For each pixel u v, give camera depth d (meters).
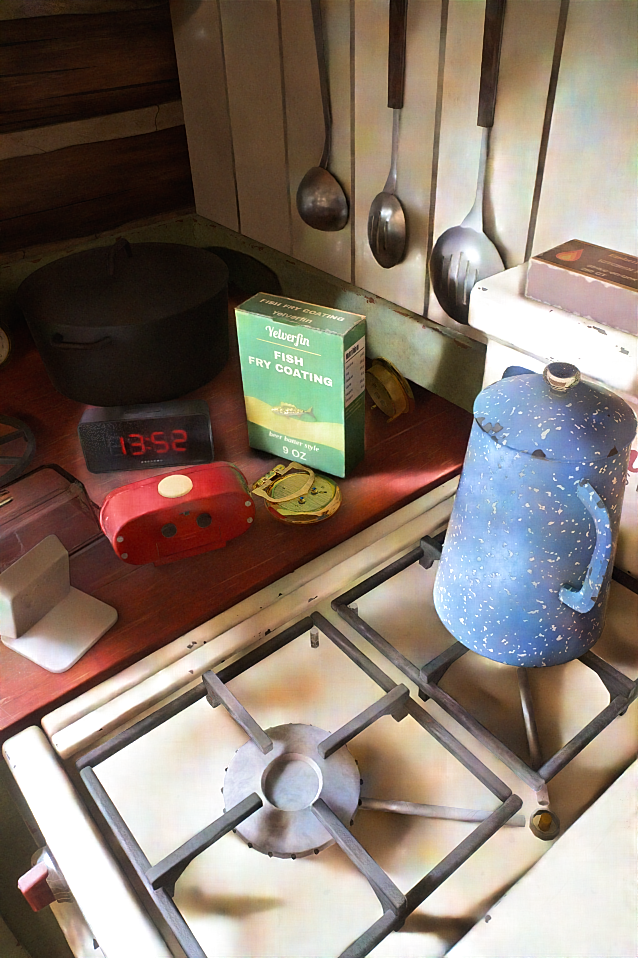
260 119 0.999
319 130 0.914
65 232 1.155
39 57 1.006
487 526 0.515
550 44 0.639
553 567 0.508
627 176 0.633
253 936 0.454
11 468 0.793
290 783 0.515
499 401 0.500
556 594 0.522
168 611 0.645
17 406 0.924
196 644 0.623
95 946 0.576
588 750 0.546
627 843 0.480
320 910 0.465
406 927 0.456
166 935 0.456
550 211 0.706
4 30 0.978
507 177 0.728
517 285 0.647
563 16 0.625
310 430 0.772
